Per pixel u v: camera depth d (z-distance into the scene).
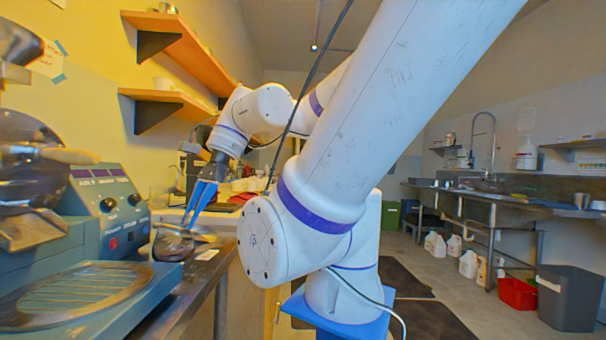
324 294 0.487
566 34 2.029
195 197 0.590
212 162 0.584
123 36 0.930
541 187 2.141
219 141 0.564
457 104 3.412
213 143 0.563
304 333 1.444
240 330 0.862
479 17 0.198
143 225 0.585
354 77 0.258
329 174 0.295
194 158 0.894
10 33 0.305
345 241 0.425
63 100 0.710
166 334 0.318
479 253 2.860
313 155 0.306
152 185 1.165
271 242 0.336
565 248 1.950
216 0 1.853
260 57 3.694
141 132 1.015
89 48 0.787
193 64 1.334
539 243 2.066
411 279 2.217
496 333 1.538
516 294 1.805
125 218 0.526
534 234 2.210
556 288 1.590
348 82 0.265
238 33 2.498
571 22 1.996
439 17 0.202
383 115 0.247
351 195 0.308
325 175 0.298
